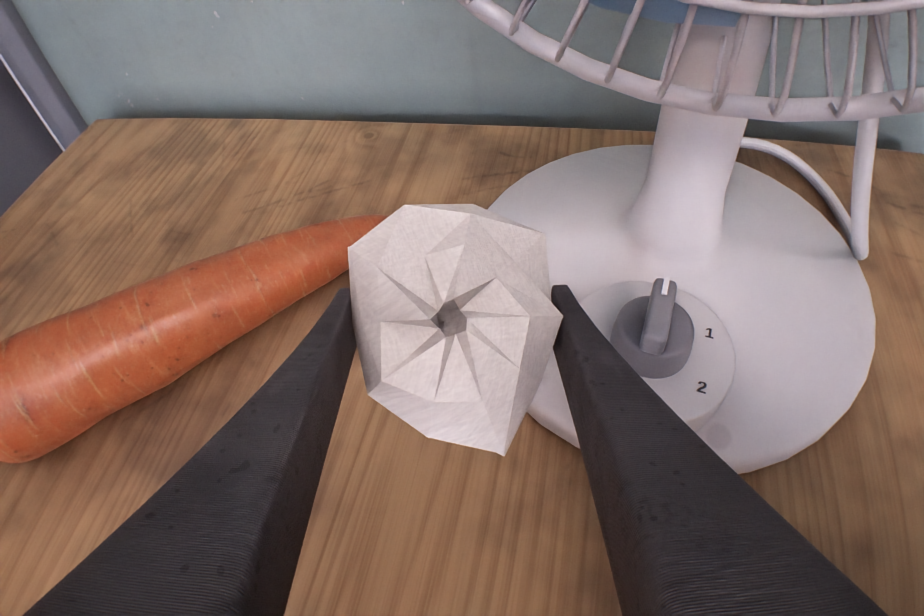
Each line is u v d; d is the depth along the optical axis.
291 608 0.203
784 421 0.208
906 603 0.166
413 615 0.196
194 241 0.358
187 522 0.065
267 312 0.284
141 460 0.254
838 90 0.335
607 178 0.302
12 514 0.241
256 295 0.275
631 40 0.352
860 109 0.140
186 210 0.382
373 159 0.391
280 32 0.414
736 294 0.233
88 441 0.265
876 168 0.318
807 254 0.252
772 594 0.052
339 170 0.388
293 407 0.086
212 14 0.415
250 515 0.066
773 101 0.153
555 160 0.340
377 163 0.387
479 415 0.102
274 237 0.292
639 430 0.078
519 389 0.103
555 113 0.409
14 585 0.217
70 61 0.488
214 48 0.440
